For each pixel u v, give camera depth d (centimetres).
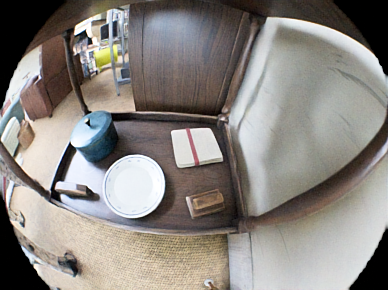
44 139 52.5
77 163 30.9
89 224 37.4
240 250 34.8
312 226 14.1
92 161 32.2
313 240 12.5
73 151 32.9
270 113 31.0
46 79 40.4
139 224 26.3
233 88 37.4
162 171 36.3
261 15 16.0
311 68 14.5
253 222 21.9
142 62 37.7
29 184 9.0
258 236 30.1
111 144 35.3
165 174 35.9
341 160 10.8
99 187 29.0
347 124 9.3
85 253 27.6
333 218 10.0
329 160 13.4
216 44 34.5
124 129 43.3
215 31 30.2
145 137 42.7
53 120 66.7
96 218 21.2
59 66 52.1
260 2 8.8
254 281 23.2
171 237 44.5
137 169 34.0
